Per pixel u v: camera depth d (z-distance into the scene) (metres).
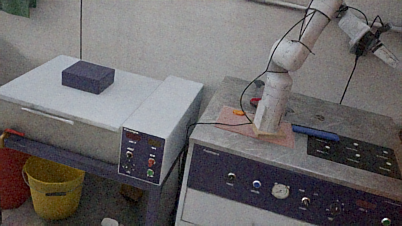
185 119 1.752
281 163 1.364
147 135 1.513
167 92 1.835
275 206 1.438
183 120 1.714
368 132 1.674
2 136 1.667
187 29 1.997
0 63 2.362
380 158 1.499
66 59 2.060
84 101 1.707
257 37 1.927
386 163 1.474
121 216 2.150
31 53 2.281
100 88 1.775
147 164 1.567
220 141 1.419
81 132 1.636
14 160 2.157
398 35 1.769
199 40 2.004
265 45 1.932
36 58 2.286
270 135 1.484
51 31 2.192
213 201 1.498
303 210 1.416
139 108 1.660
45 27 2.191
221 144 1.402
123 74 2.013
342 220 1.393
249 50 1.962
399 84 1.851
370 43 1.552
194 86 1.942
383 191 1.313
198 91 1.900
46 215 2.027
